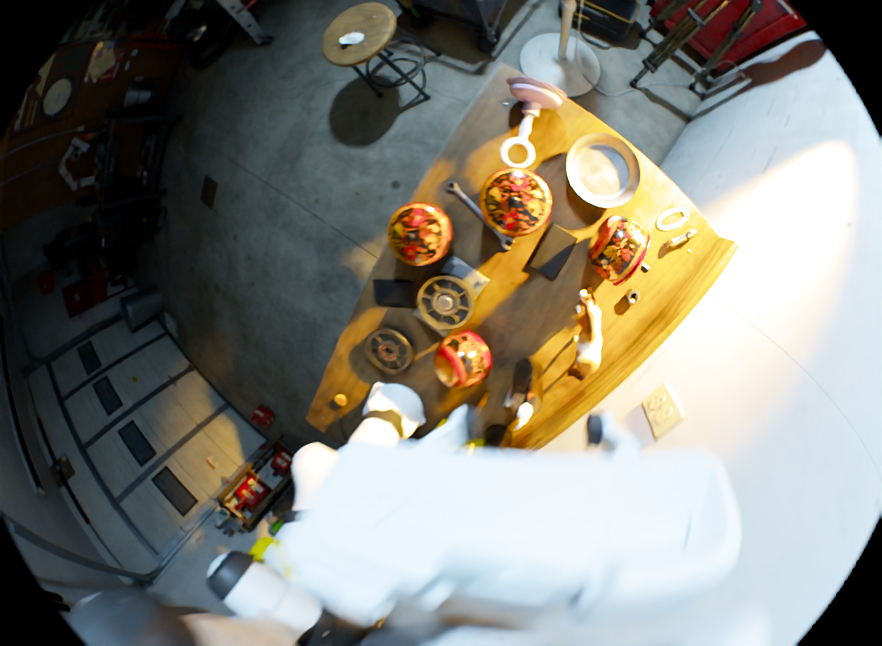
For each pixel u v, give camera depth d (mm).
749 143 390
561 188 523
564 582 70
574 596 73
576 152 467
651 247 507
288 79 1339
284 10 1064
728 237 428
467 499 112
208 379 3067
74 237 2027
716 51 400
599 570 67
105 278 2705
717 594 112
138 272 2923
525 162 477
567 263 581
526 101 417
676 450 330
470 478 122
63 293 1855
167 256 2444
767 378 227
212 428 2710
